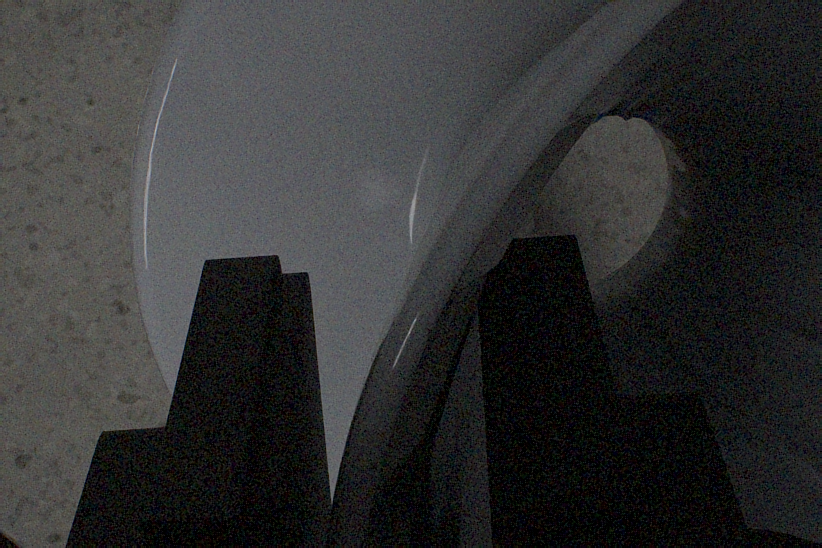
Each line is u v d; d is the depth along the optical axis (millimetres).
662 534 109
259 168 175
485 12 176
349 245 180
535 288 123
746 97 173
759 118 176
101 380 444
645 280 191
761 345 183
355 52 174
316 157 176
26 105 421
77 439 447
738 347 184
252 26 171
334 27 173
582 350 114
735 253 186
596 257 462
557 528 99
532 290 123
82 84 423
